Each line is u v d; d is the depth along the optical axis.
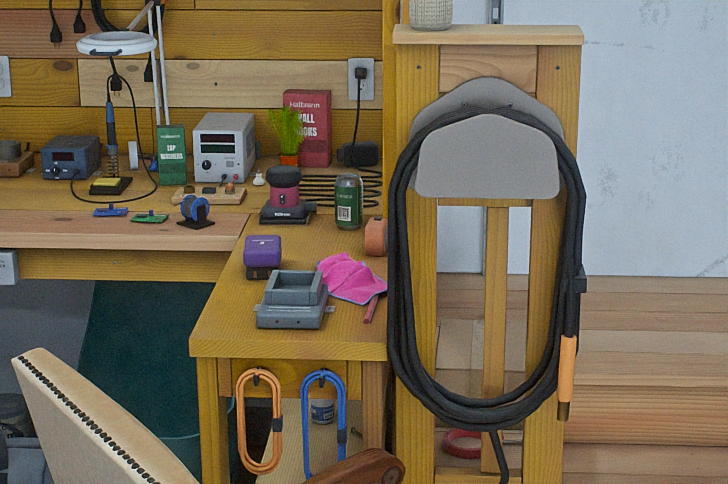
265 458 3.062
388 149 2.909
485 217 3.653
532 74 2.273
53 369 1.821
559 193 2.334
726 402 3.084
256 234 2.988
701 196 3.621
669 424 3.112
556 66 2.262
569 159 2.221
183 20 3.547
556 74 2.268
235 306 2.560
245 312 2.529
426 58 2.275
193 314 3.431
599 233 3.675
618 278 3.681
